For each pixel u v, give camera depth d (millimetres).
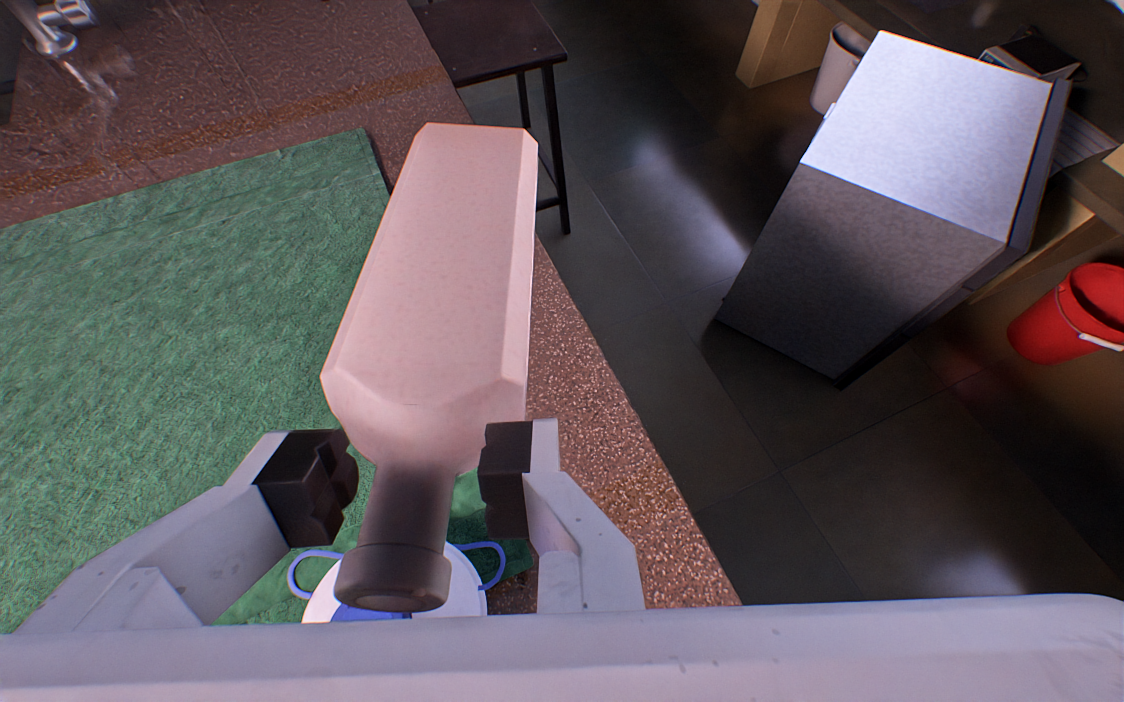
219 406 407
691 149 1865
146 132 578
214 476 380
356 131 571
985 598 53
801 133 1905
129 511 367
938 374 1409
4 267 478
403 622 53
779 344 1410
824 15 1873
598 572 64
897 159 957
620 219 1698
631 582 63
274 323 446
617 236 1661
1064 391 1382
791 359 1435
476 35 1157
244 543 84
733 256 1618
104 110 598
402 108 597
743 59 2004
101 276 472
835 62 1786
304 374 421
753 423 1341
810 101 1987
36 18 625
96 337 440
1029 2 1522
